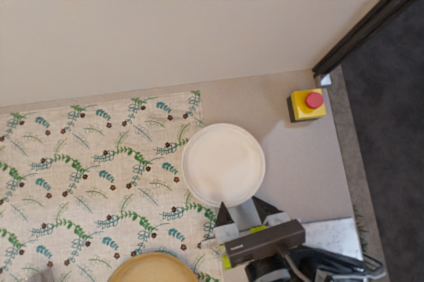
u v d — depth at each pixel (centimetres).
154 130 58.7
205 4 33.1
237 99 59.8
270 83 60.4
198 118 59.0
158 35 38.8
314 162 57.0
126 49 41.7
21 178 57.2
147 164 57.3
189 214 55.4
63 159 57.8
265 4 34.7
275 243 33.2
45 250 54.5
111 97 60.3
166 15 34.3
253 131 58.4
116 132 58.7
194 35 40.1
